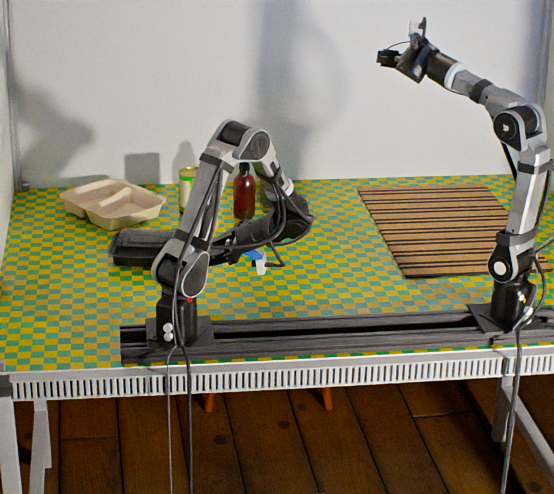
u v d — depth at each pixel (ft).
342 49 10.234
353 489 11.263
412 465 11.640
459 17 10.257
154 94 10.169
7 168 9.681
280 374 7.604
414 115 10.562
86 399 12.649
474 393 12.917
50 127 10.158
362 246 9.351
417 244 9.372
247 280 8.749
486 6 10.250
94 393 7.478
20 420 12.221
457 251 9.263
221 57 10.119
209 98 10.249
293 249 9.273
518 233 7.666
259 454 11.771
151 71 10.085
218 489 11.218
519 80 10.562
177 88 10.175
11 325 8.021
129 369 7.541
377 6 10.123
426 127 10.623
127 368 7.550
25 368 7.495
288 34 10.118
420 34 8.219
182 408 12.534
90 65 9.992
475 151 10.778
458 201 10.228
